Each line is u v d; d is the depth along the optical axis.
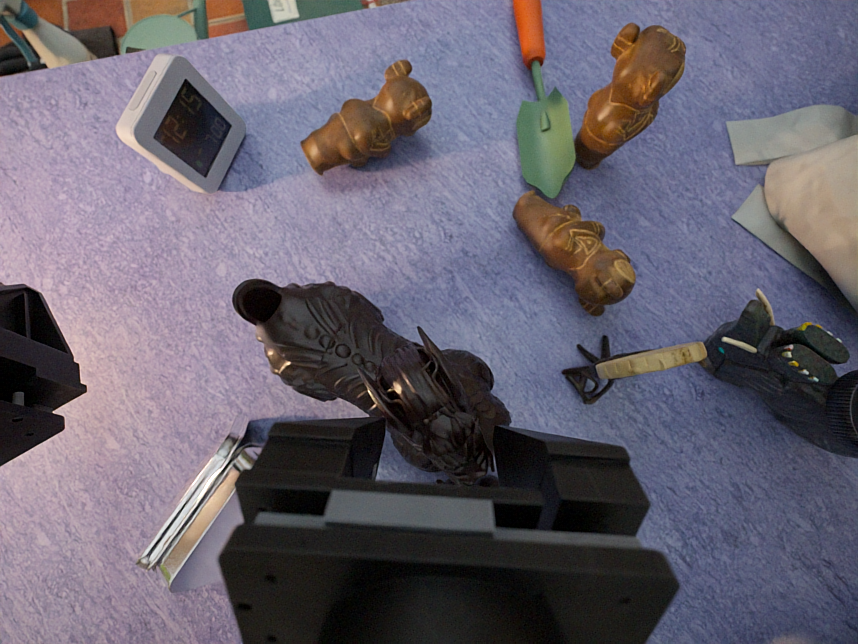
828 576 0.304
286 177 0.358
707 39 0.395
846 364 0.336
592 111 0.312
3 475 0.307
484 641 0.074
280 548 0.081
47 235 0.344
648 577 0.082
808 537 0.309
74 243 0.343
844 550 0.308
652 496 0.313
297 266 0.343
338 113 0.323
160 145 0.294
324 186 0.357
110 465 0.309
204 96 0.315
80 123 0.364
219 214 0.350
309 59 0.382
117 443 0.313
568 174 0.334
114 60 0.378
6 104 0.367
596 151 0.337
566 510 0.104
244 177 0.357
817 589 0.302
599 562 0.083
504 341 0.334
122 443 0.313
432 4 0.397
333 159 0.330
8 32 0.484
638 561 0.084
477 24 0.393
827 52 0.395
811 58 0.393
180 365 0.325
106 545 0.299
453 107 0.375
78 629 0.288
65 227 0.345
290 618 0.092
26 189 0.351
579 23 0.396
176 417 0.317
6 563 0.295
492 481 0.294
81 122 0.365
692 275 0.348
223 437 0.271
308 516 0.094
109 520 0.302
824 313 0.344
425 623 0.076
